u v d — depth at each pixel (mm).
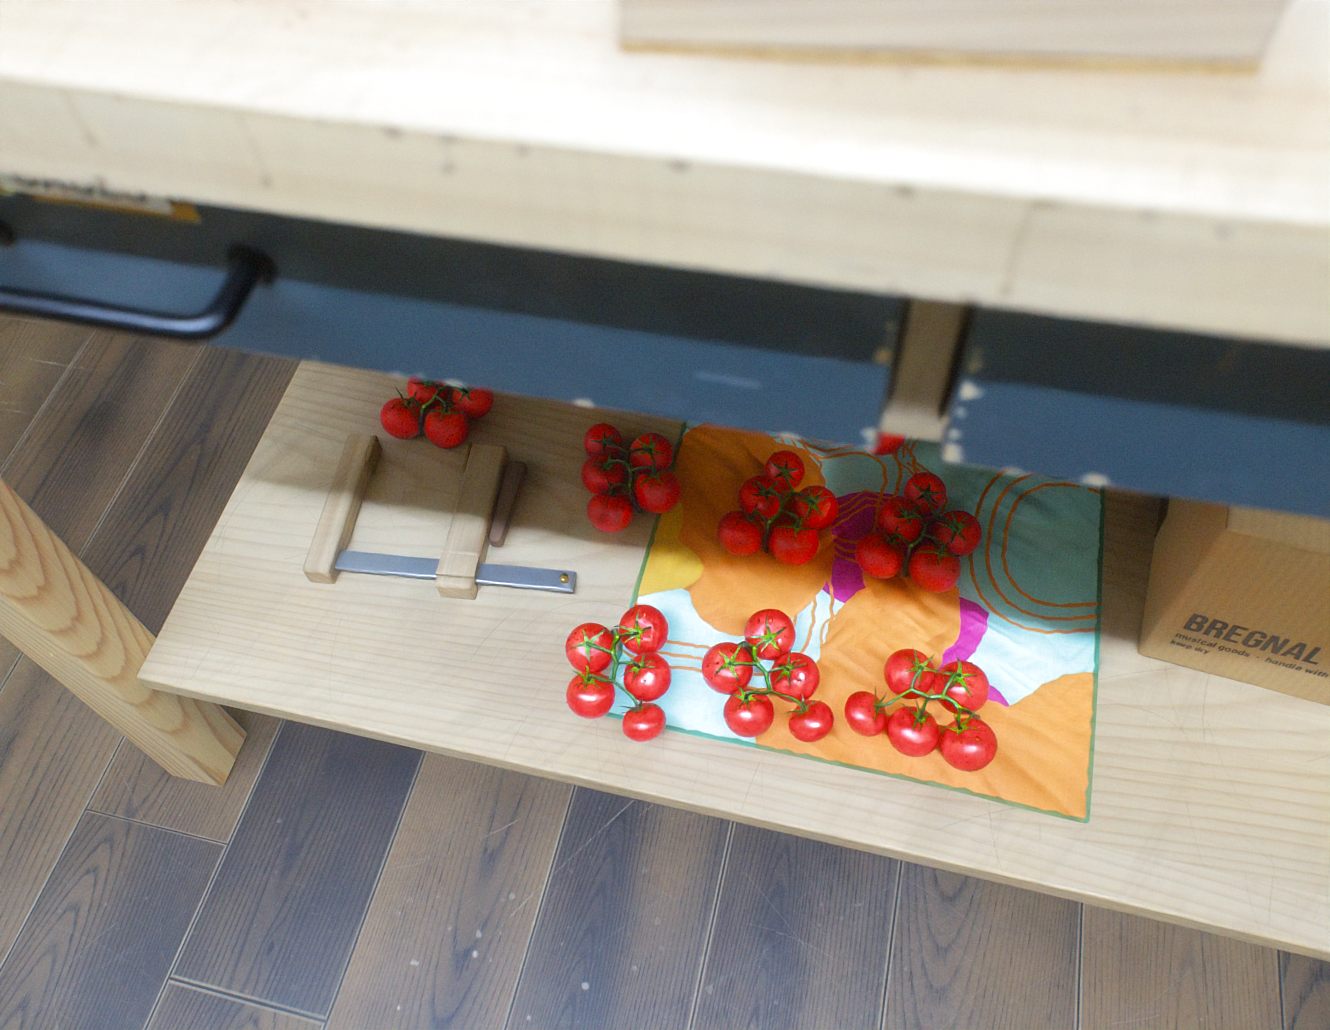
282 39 319
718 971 1009
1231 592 793
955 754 838
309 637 970
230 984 1037
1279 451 359
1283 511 382
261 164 323
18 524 801
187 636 980
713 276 357
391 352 436
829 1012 984
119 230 416
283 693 944
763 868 1054
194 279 429
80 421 1416
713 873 1055
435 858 1084
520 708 919
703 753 886
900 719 854
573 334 398
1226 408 349
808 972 1003
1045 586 940
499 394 1098
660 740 895
